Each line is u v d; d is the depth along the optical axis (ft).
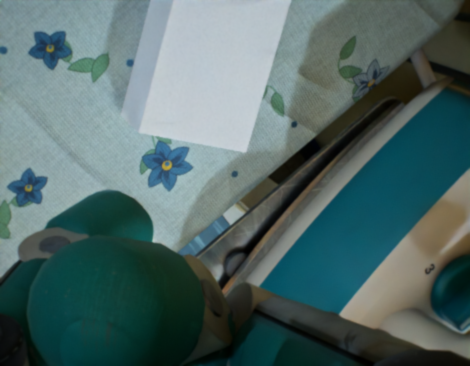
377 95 2.987
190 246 4.651
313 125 1.270
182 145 1.184
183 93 1.050
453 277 1.166
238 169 1.240
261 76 1.090
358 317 1.160
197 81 1.053
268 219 1.352
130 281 0.308
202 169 1.213
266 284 1.282
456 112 1.254
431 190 1.191
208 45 1.041
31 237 0.536
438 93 1.309
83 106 1.099
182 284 0.339
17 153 1.082
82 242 0.322
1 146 1.069
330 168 1.330
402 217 1.191
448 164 1.201
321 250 1.243
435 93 1.313
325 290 1.202
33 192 1.111
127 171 1.161
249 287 0.403
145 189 1.184
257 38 1.068
